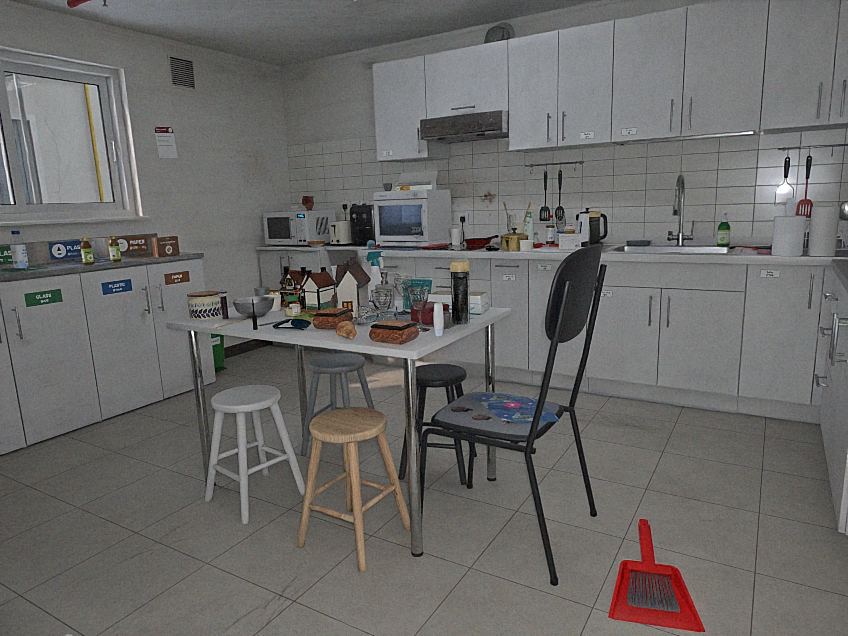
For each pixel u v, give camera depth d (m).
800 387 2.900
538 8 3.675
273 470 2.660
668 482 2.418
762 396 2.995
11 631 1.691
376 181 4.663
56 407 3.127
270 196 4.957
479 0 3.487
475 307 2.268
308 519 2.041
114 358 3.385
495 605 1.726
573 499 2.310
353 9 3.565
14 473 2.727
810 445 2.714
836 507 1.932
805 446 2.706
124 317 3.419
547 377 1.702
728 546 1.969
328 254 4.621
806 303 2.820
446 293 2.426
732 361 3.037
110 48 3.705
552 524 2.140
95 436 3.142
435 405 3.425
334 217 4.874
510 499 2.328
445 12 3.687
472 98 3.765
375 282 2.538
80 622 1.718
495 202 4.172
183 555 2.032
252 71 4.695
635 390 3.392
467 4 3.550
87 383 3.261
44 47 3.379
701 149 3.438
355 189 4.784
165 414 3.440
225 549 2.058
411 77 3.962
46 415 3.086
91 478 2.647
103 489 2.537
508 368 3.792
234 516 2.276
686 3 3.341
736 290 2.965
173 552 2.052
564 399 3.447
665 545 1.988
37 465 2.805
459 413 2.033
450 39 4.118
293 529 2.170
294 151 5.042
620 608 1.690
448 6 3.574
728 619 1.635
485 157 4.146
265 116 4.846
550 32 3.438
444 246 4.027
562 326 1.727
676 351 3.171
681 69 3.125
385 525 2.174
